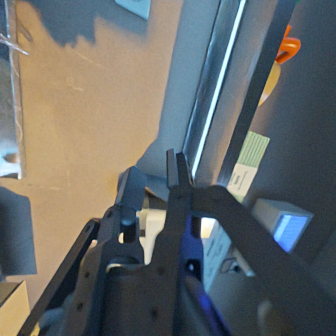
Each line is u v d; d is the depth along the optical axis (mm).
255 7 222
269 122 486
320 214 786
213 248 607
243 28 247
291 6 154
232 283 779
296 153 573
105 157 380
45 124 322
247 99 176
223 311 861
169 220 51
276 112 480
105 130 359
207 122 317
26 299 261
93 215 426
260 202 581
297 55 432
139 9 293
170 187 66
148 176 429
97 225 76
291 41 252
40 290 464
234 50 264
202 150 324
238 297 853
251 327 1070
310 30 416
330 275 878
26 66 282
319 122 550
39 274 444
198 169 333
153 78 349
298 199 683
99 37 297
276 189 614
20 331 53
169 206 56
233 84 246
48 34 276
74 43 290
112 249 58
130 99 351
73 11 275
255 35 209
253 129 478
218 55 337
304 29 410
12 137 285
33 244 407
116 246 61
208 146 302
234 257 668
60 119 326
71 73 304
